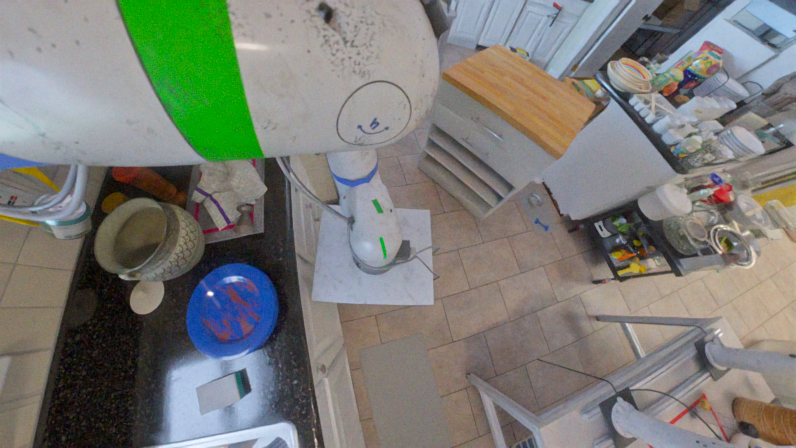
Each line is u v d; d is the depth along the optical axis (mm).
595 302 1545
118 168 519
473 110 1053
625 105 1134
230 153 108
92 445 393
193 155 99
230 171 673
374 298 647
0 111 53
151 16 55
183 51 63
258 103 86
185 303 541
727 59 1167
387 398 1222
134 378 458
